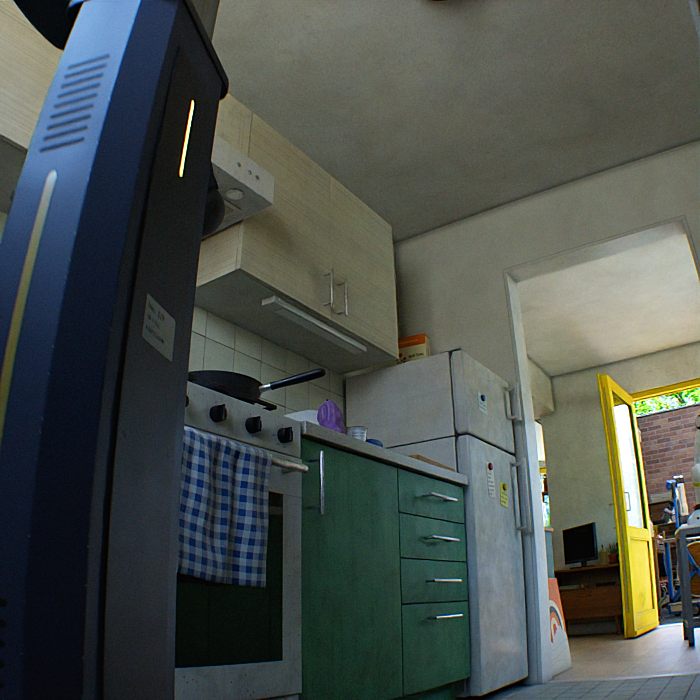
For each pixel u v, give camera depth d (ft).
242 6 7.041
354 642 5.323
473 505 7.800
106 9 1.510
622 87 8.176
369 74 8.204
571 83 8.198
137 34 1.446
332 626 5.135
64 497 1.025
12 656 0.891
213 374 5.006
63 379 1.093
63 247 1.187
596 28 7.209
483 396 8.766
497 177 10.347
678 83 7.966
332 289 7.770
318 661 4.872
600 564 15.959
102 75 1.382
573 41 7.461
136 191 1.314
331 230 8.363
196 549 3.790
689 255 12.525
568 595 15.860
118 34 1.442
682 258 12.656
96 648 0.990
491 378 9.312
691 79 7.856
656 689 6.449
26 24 4.795
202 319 7.442
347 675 5.124
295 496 5.052
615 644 12.475
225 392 5.078
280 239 7.349
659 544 19.831
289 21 7.303
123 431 1.180
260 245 7.004
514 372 10.013
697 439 11.787
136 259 1.300
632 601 13.494
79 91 1.378
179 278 1.506
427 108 8.832
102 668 0.988
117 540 1.108
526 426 9.650
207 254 7.053
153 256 1.370
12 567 0.951
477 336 10.630
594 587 15.568
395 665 5.749
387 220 11.604
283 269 7.262
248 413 4.859
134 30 1.445
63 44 2.443
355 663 5.257
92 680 0.958
